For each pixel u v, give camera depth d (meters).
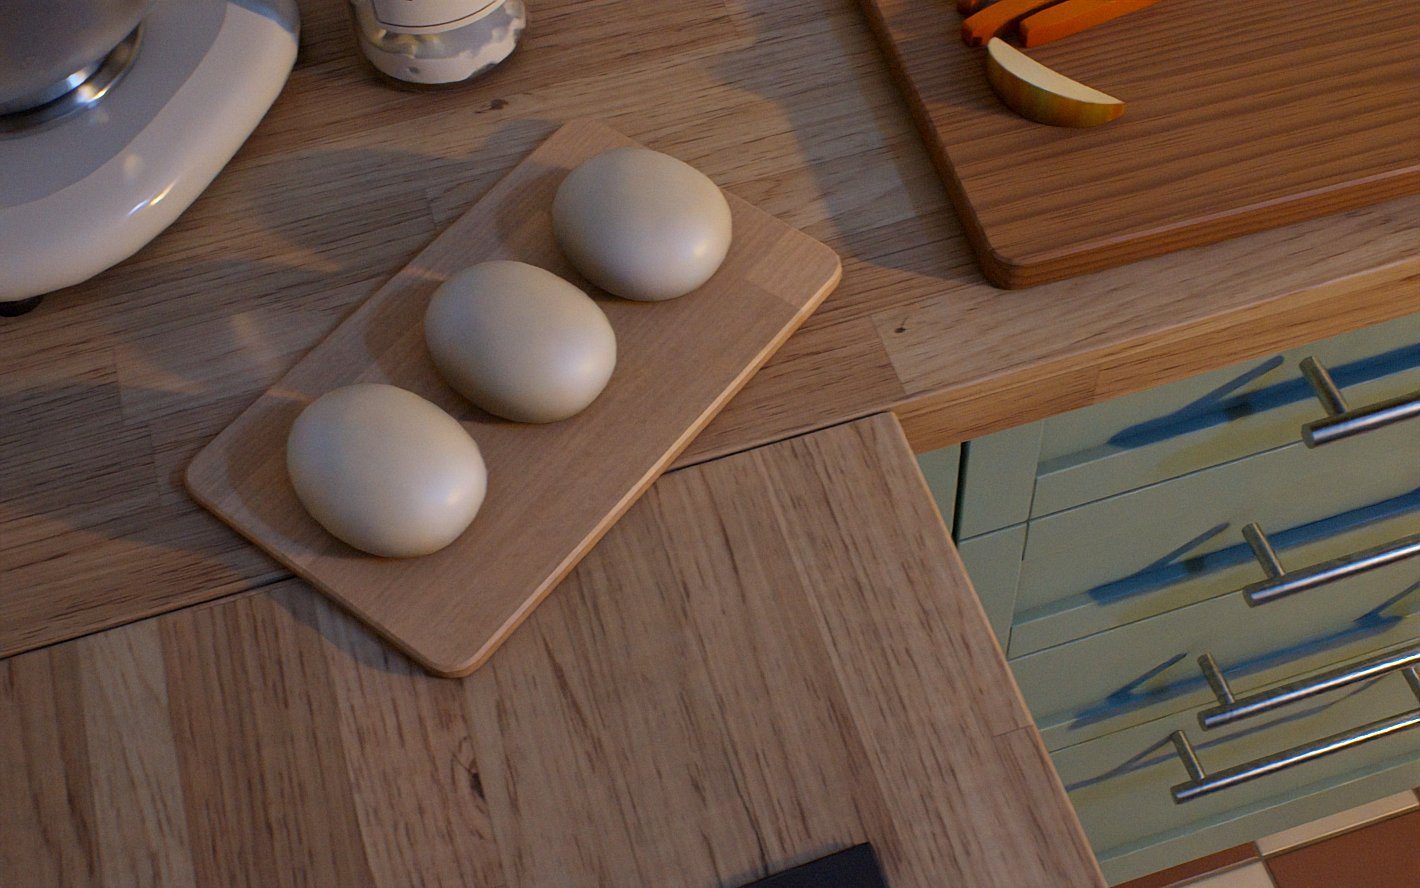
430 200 0.768
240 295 0.742
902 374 0.706
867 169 0.769
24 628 0.655
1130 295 0.724
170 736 0.628
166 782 0.618
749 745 0.618
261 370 0.719
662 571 0.659
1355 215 0.744
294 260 0.752
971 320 0.720
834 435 0.691
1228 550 0.992
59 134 0.748
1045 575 0.951
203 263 0.753
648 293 0.708
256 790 0.615
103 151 0.742
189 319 0.736
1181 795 1.132
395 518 0.635
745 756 0.616
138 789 0.617
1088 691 1.086
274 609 0.656
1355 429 0.817
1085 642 1.012
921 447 0.728
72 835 0.608
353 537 0.643
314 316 0.734
